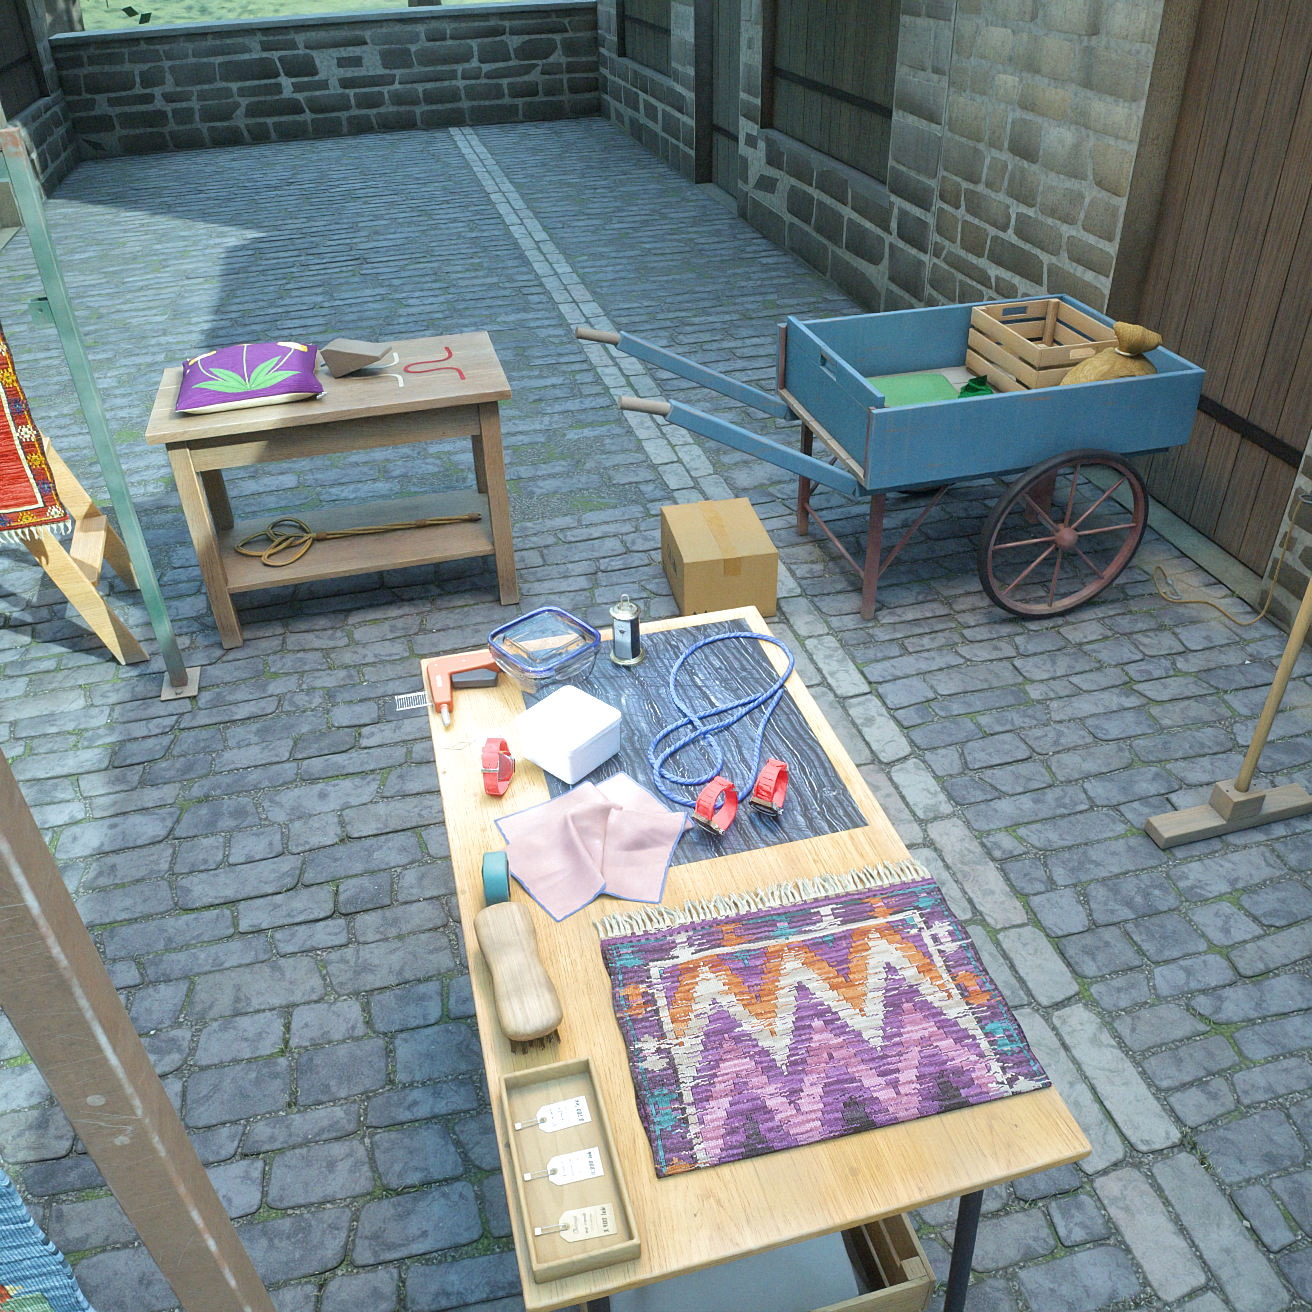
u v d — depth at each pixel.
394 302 5.923
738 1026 1.263
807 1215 1.087
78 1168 1.914
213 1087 2.051
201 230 7.375
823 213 5.909
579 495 4.009
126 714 2.997
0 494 2.677
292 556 3.278
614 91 9.915
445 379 3.056
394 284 6.195
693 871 1.475
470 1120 1.990
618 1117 1.181
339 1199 1.872
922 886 1.431
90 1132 0.599
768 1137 1.149
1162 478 3.823
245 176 8.780
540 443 4.385
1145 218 3.603
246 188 8.402
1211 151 3.320
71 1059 0.565
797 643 3.209
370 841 2.582
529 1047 1.256
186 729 2.948
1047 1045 2.090
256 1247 1.800
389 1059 2.102
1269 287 3.198
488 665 1.834
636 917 1.409
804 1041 1.244
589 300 5.858
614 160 8.859
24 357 5.399
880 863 1.479
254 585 3.162
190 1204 0.659
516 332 5.475
